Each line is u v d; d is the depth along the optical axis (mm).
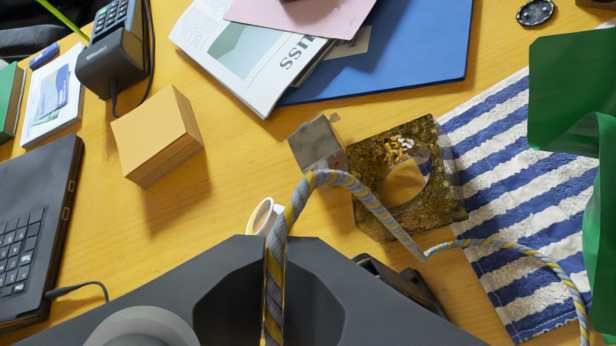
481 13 535
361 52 579
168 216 618
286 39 624
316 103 587
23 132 832
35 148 815
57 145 761
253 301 137
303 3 636
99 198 692
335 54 597
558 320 380
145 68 755
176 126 628
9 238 710
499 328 399
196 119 672
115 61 732
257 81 618
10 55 1160
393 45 562
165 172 648
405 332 100
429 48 537
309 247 147
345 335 98
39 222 697
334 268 132
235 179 594
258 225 518
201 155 638
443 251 444
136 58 745
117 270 617
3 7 1316
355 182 197
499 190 440
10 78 906
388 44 566
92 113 787
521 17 509
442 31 539
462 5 542
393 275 316
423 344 96
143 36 793
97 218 676
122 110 756
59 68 864
